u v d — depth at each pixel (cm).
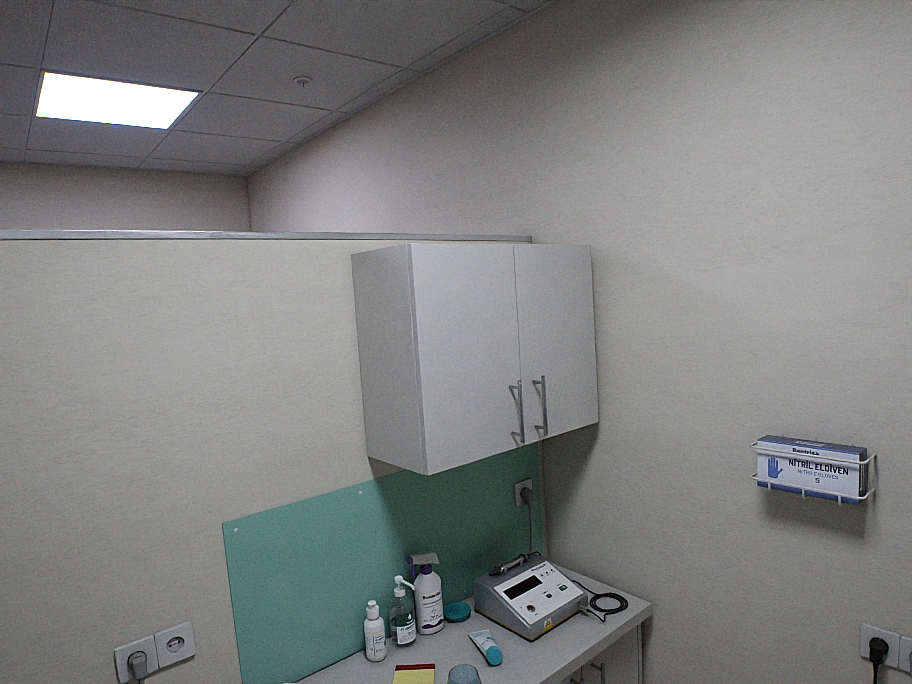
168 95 236.3
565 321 170.0
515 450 197.7
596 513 191.4
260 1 168.6
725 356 152.1
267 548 142.1
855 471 124.1
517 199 203.9
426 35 200.5
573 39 178.0
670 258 161.3
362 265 151.5
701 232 153.5
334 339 153.1
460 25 194.5
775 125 136.0
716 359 154.1
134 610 123.0
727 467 154.7
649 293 167.7
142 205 355.1
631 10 161.6
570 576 194.4
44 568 112.1
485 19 192.1
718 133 146.9
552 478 205.1
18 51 184.1
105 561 119.3
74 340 115.1
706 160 150.2
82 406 116.2
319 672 151.1
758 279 143.3
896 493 124.4
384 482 163.9
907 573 123.9
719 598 160.1
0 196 308.0
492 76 206.6
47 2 157.7
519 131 199.6
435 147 235.6
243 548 138.2
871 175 121.9
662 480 170.7
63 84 214.2
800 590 142.5
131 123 266.8
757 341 145.2
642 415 173.9
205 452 132.4
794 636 144.6
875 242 122.8
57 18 166.2
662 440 169.4
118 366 120.4
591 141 177.3
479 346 148.4
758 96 138.2
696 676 167.9
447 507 179.0
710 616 162.7
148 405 124.4
